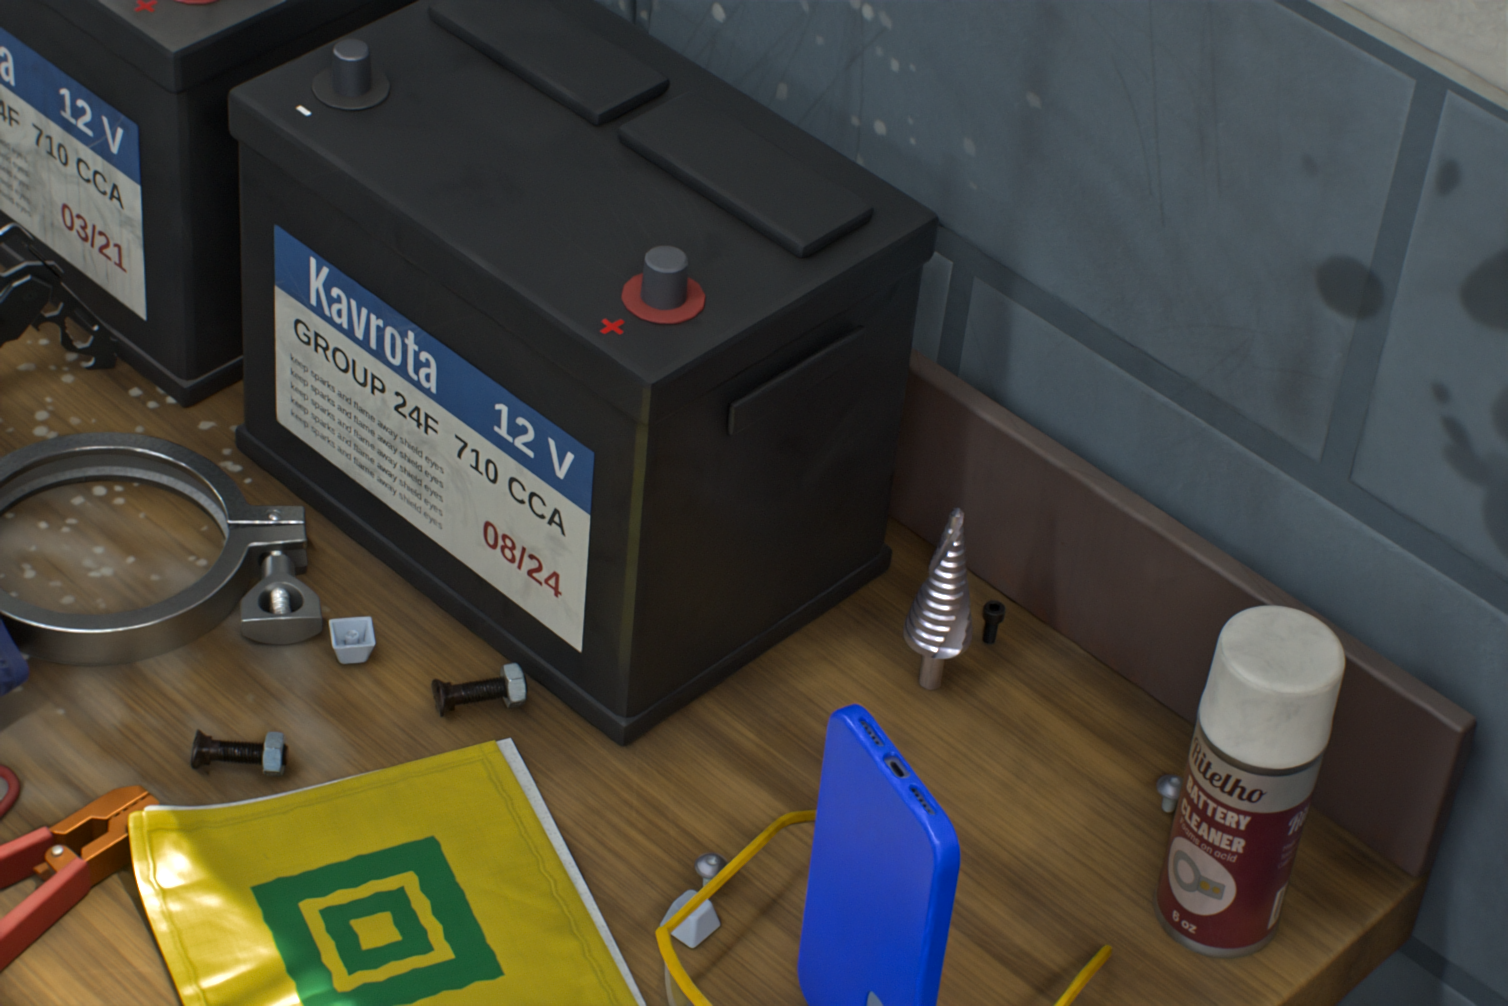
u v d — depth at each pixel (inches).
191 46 57.47
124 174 60.29
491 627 57.99
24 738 55.84
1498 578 52.86
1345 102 50.79
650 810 55.72
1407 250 51.23
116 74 59.01
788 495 56.54
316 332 57.95
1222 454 56.07
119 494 60.52
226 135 59.38
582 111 56.42
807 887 51.45
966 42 56.09
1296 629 51.40
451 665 57.91
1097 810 56.48
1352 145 51.07
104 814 53.75
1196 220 54.12
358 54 56.08
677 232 54.41
